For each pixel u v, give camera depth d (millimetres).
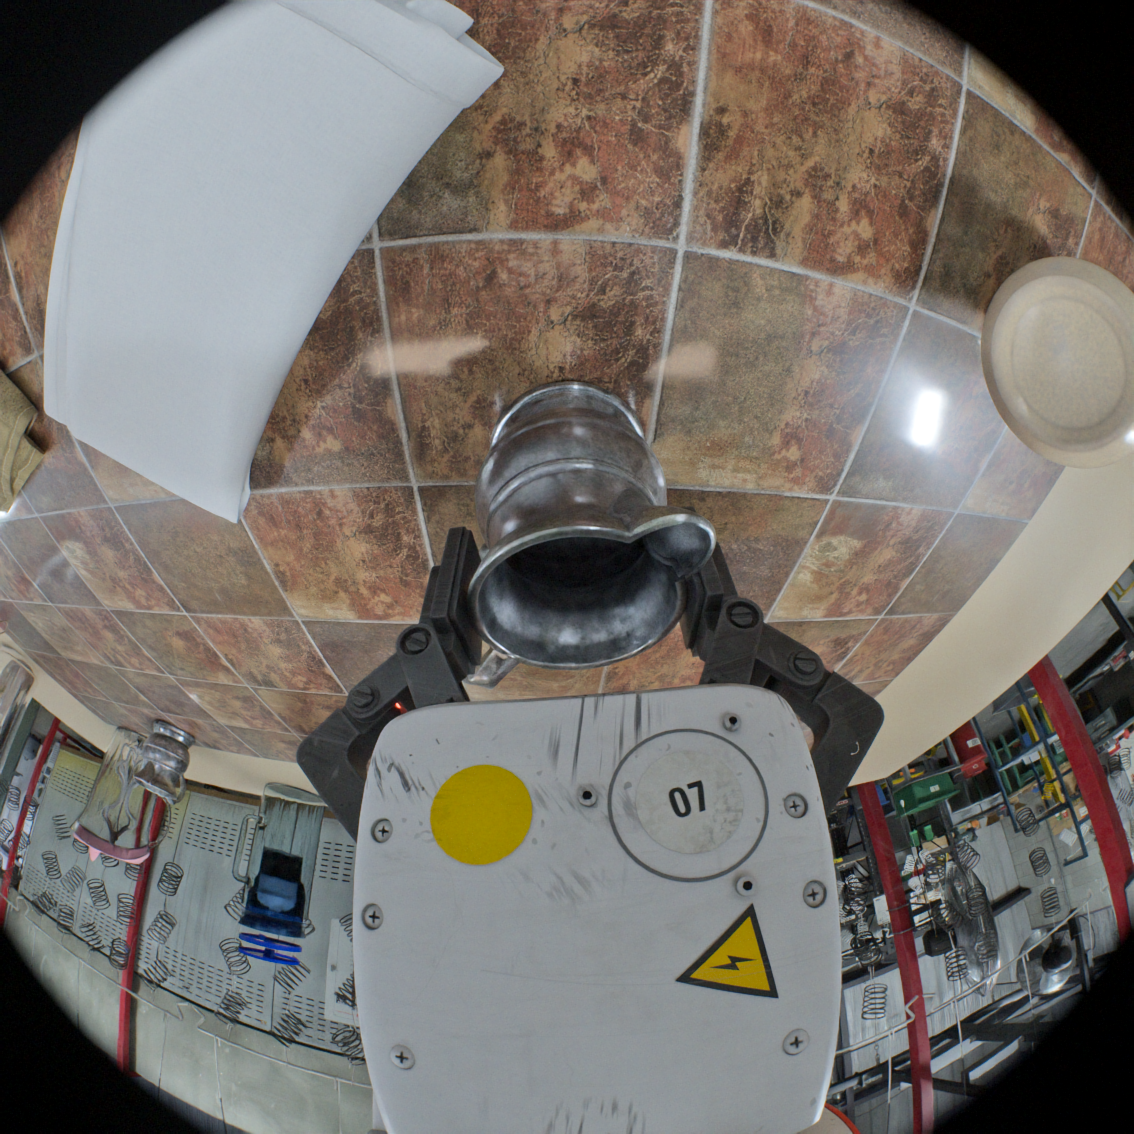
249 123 52
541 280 144
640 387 177
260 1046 1203
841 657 350
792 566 261
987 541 249
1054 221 88
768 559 256
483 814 78
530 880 68
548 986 54
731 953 56
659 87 90
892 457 200
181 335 101
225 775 613
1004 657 403
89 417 120
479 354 164
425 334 156
